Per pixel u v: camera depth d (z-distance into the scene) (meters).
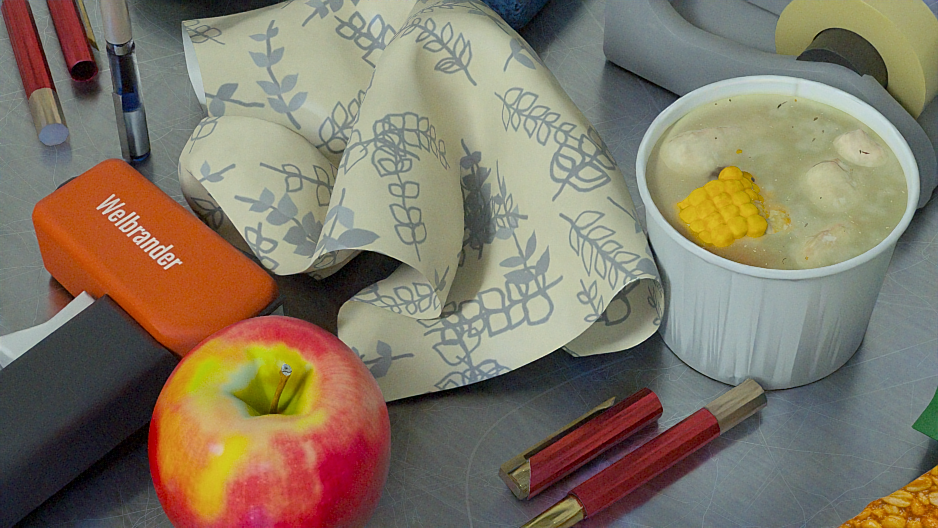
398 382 0.793
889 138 0.785
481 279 0.810
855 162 0.781
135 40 0.924
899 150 0.780
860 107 0.792
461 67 0.817
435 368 0.794
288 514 0.695
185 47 0.902
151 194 0.810
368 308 0.819
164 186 0.867
